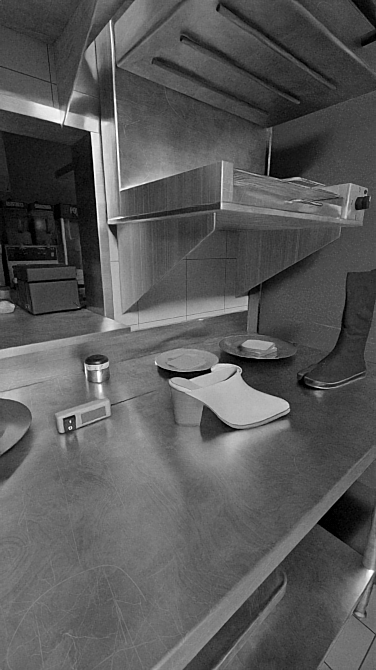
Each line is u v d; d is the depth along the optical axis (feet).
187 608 0.962
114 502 1.363
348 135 3.156
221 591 1.010
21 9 1.879
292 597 2.994
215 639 2.568
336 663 3.079
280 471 1.556
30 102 2.209
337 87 2.516
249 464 1.606
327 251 3.537
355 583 3.122
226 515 1.298
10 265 8.083
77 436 1.840
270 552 1.146
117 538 1.193
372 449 1.748
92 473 1.538
